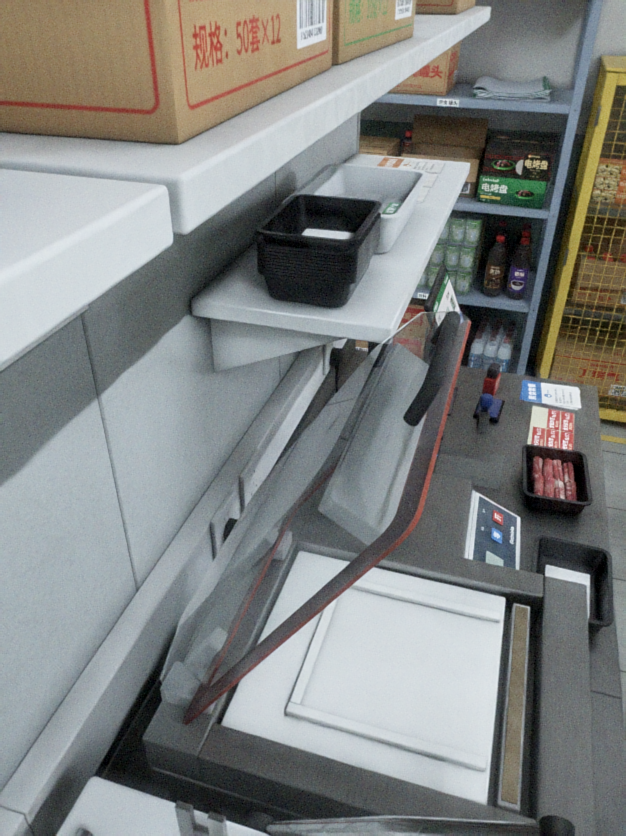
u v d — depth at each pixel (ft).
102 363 2.511
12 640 2.275
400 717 2.468
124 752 3.088
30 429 2.175
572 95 8.980
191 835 1.807
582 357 10.337
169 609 3.170
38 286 0.661
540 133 9.911
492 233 10.883
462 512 4.131
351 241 2.818
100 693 2.670
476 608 2.857
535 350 11.737
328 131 1.504
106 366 2.541
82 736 2.577
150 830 1.896
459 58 9.699
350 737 2.402
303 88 1.544
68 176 0.893
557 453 5.026
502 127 10.015
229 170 1.038
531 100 8.547
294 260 2.913
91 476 2.572
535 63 9.460
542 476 4.835
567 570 4.195
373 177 4.264
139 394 2.818
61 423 2.330
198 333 3.271
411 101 8.825
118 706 2.829
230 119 1.230
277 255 2.925
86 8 0.969
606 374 10.068
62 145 1.043
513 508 4.688
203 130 1.119
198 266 3.145
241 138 1.098
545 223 10.507
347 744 2.380
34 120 1.082
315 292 3.006
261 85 1.339
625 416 10.317
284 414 4.446
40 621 2.413
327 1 1.692
